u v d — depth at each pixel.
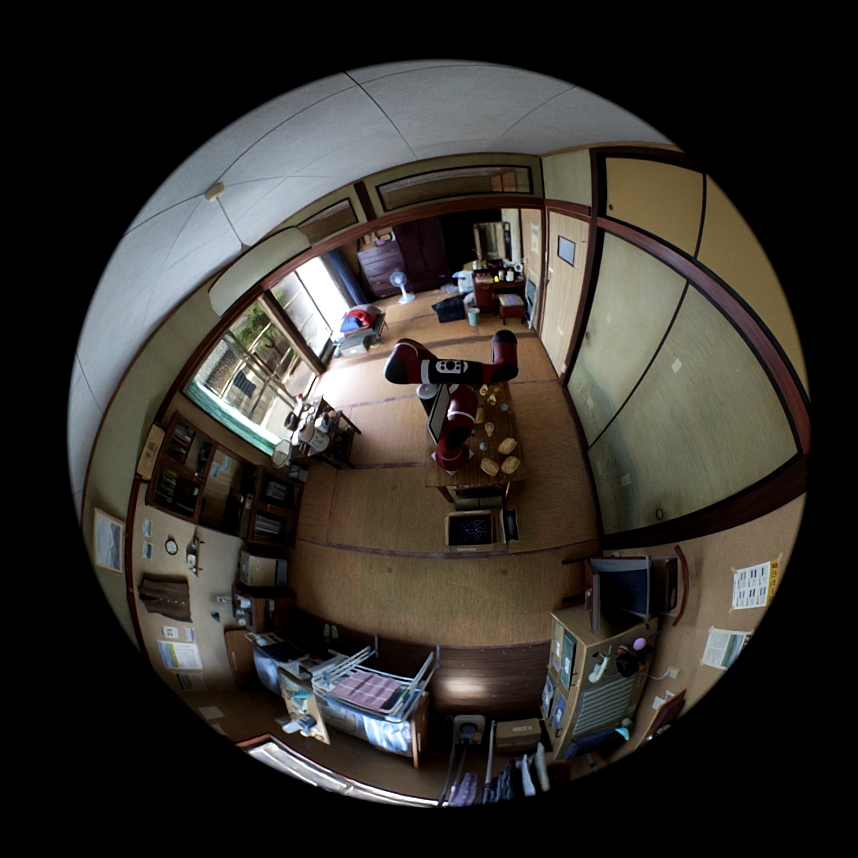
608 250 0.775
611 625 0.624
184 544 0.763
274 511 1.705
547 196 1.003
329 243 1.516
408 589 1.530
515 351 0.701
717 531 0.272
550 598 1.252
